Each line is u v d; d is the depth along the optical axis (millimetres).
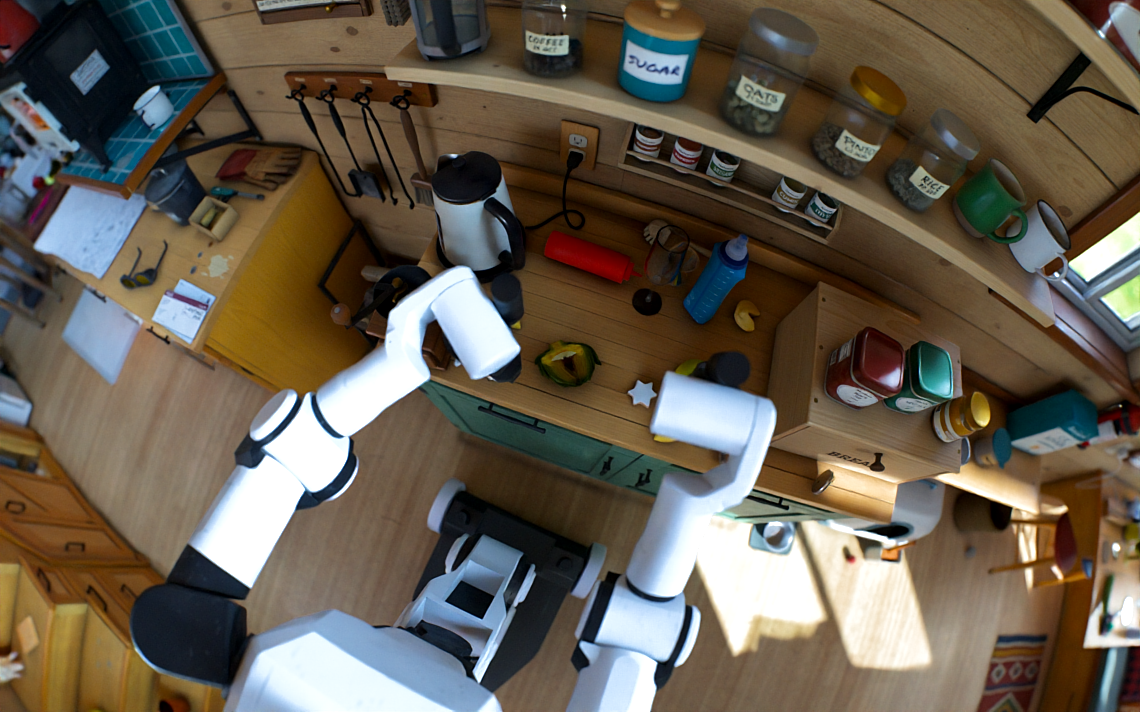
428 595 727
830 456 713
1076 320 563
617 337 838
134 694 808
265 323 1106
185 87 764
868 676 1322
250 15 603
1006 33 257
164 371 1717
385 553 1513
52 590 732
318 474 468
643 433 780
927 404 545
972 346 806
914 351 539
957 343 828
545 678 1373
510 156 893
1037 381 759
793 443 711
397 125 885
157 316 862
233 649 303
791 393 692
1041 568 1404
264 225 959
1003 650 1266
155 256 931
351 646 347
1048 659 1190
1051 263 471
